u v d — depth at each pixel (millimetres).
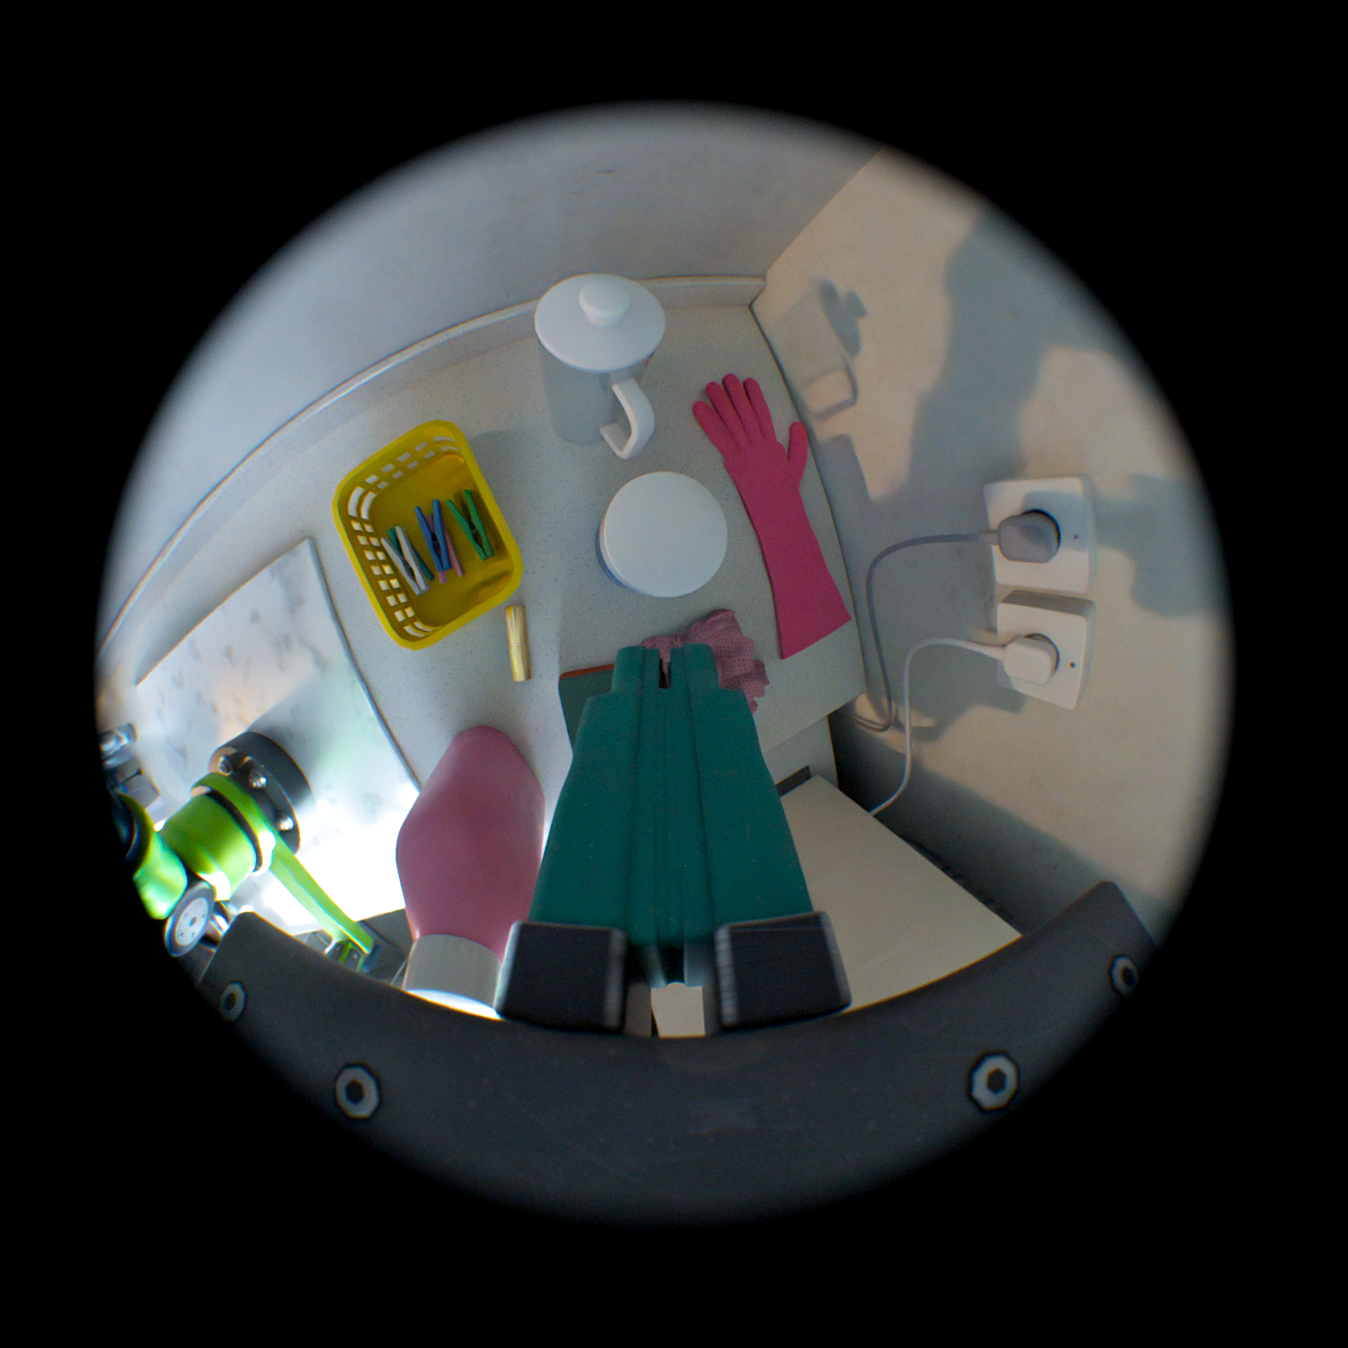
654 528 265
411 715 329
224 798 176
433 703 334
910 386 218
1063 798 211
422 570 289
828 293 217
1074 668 162
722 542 282
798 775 556
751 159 89
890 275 153
